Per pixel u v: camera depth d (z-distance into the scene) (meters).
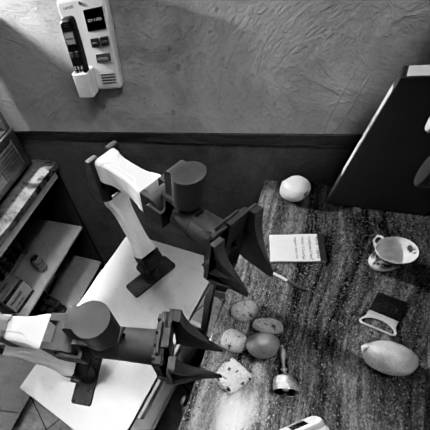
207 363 0.666
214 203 1.062
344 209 0.763
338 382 0.578
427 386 0.531
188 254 0.920
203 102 0.761
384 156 0.625
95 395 0.778
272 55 0.615
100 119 0.945
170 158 0.965
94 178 0.599
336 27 0.540
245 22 0.587
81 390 0.785
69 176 1.282
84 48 0.741
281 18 0.560
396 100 0.537
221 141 0.831
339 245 0.718
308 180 0.829
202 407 0.624
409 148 0.591
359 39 0.541
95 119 0.954
